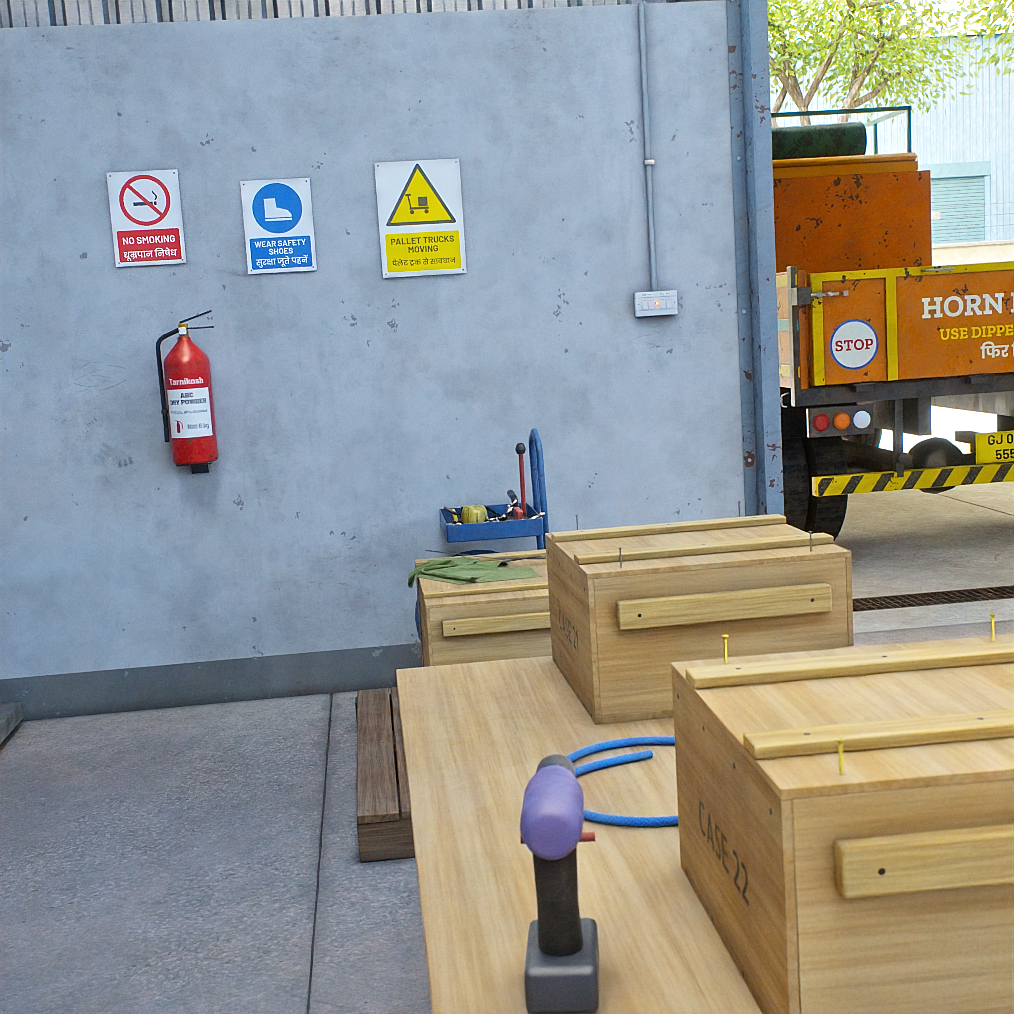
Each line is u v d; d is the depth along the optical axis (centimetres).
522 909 138.4
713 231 491.3
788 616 200.7
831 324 629.4
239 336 477.9
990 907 106.8
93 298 470.9
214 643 490.9
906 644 144.8
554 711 207.2
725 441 501.8
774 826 106.5
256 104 468.4
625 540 222.5
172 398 462.1
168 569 485.7
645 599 196.6
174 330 464.5
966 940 107.0
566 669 222.9
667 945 128.6
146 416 478.0
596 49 478.5
